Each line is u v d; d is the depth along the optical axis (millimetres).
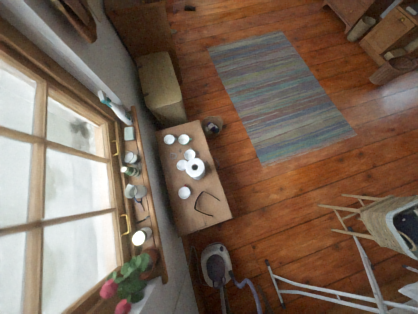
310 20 2369
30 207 388
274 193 1513
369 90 1931
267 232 1399
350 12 2138
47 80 534
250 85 1944
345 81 1977
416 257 793
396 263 1323
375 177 1568
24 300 327
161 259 723
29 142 434
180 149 1136
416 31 1752
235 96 1888
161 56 1290
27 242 363
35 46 514
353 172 1585
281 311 1215
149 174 970
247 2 2511
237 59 2089
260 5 2486
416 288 683
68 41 566
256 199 1494
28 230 369
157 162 1235
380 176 1572
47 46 534
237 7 2467
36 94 503
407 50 1988
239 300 1236
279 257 1335
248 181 1551
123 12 1073
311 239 1382
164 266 717
